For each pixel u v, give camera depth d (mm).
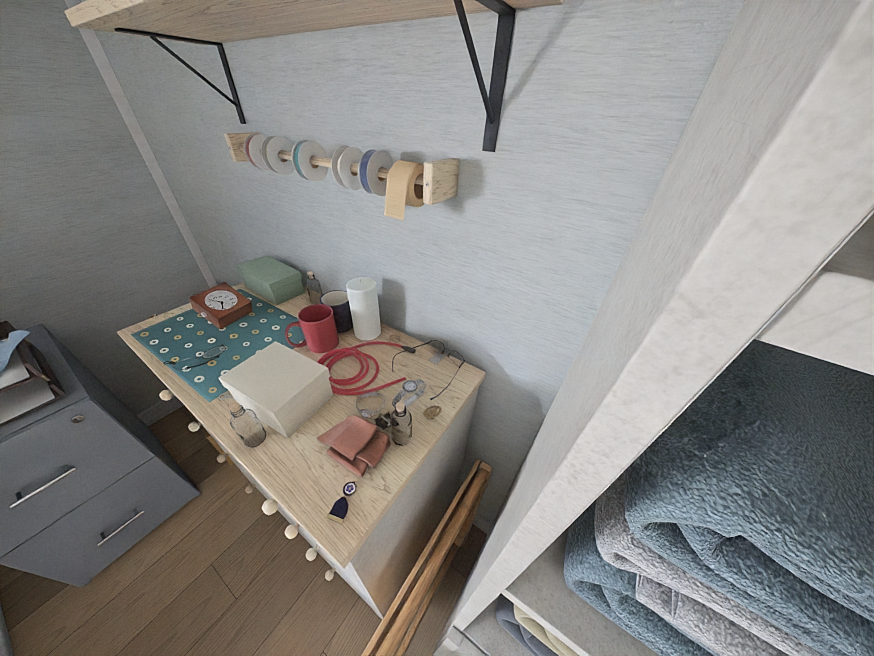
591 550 240
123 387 1376
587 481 115
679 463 174
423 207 572
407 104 484
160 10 410
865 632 133
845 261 58
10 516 765
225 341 736
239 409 470
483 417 817
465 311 650
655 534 173
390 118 514
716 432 183
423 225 594
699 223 71
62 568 912
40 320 1078
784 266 54
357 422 531
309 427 554
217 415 565
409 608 557
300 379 536
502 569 218
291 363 568
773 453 165
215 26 495
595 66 337
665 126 330
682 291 65
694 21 281
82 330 1185
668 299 68
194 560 1086
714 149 94
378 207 637
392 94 490
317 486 469
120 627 934
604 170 383
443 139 481
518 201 465
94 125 1010
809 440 173
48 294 1071
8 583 1001
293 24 466
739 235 55
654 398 82
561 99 370
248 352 709
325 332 685
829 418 195
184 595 1006
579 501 124
